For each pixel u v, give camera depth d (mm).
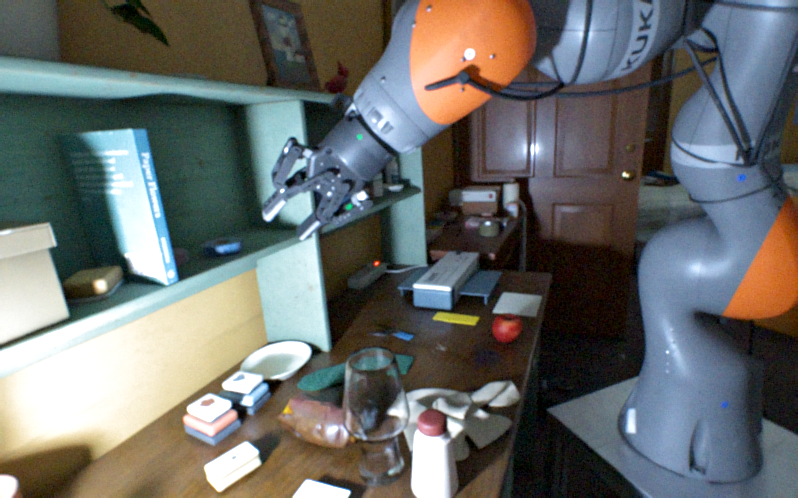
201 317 844
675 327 738
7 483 478
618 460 779
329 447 638
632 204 2217
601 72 488
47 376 599
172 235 730
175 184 730
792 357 2167
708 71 4931
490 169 2416
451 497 537
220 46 847
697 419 726
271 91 695
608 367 2171
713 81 557
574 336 2512
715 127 572
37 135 541
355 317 1097
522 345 911
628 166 2173
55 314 446
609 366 2179
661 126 5257
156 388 759
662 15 452
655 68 5137
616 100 2112
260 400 743
